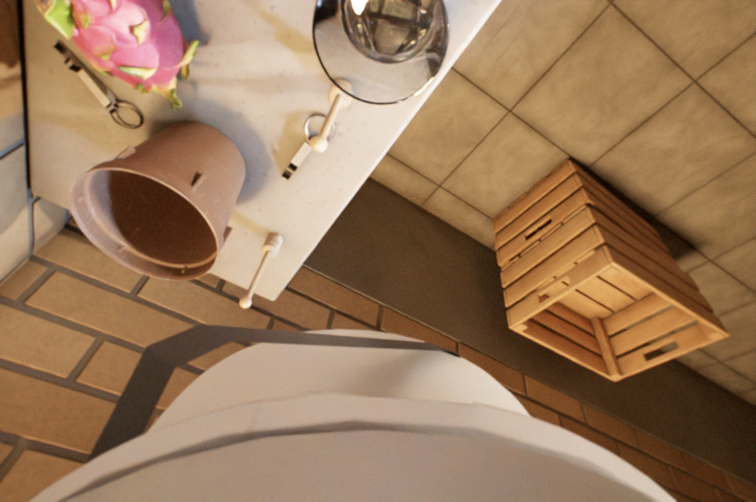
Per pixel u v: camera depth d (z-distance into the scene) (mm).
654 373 1496
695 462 1275
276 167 429
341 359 62
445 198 1257
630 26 880
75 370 545
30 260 594
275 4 320
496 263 1339
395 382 57
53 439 491
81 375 542
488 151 1128
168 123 407
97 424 521
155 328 630
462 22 313
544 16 885
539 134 1076
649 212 1204
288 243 507
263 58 351
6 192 458
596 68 946
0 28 340
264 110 385
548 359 1170
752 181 1098
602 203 1017
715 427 1501
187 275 390
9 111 398
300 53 344
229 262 546
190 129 384
